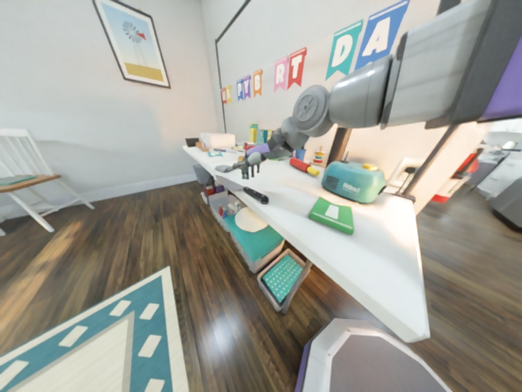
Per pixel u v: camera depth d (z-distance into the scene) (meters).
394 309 0.152
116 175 1.568
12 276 0.736
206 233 1.169
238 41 1.167
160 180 1.912
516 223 1.428
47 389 0.428
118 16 1.131
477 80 0.082
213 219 1.352
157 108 1.579
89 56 1.121
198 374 0.489
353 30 0.414
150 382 0.462
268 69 1.004
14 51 0.903
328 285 0.823
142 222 1.240
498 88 0.078
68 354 0.501
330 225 0.278
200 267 0.881
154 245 1.014
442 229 1.410
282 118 1.050
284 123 0.217
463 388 0.483
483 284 0.864
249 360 0.529
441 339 0.609
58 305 0.637
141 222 1.239
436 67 0.096
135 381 0.461
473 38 0.082
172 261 0.905
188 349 0.545
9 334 0.534
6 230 1.036
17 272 0.758
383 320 0.163
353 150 0.723
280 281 0.758
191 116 1.862
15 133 0.960
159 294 0.717
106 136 1.386
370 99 0.131
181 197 1.720
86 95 1.194
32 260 0.831
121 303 0.666
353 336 0.446
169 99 1.621
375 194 0.361
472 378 0.505
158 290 0.735
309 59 0.751
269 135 1.042
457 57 0.088
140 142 1.600
